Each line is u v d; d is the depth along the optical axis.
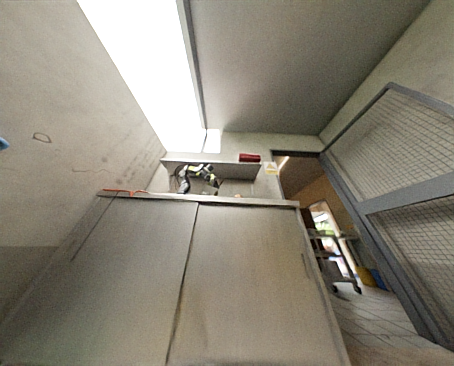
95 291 0.462
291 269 0.533
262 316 0.445
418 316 0.762
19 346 0.375
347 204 1.290
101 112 0.782
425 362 0.568
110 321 0.416
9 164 0.454
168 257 0.535
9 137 0.450
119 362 0.363
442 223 0.772
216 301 0.467
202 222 0.652
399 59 1.006
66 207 0.634
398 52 1.013
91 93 0.718
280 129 1.904
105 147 0.823
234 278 0.511
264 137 1.891
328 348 0.401
